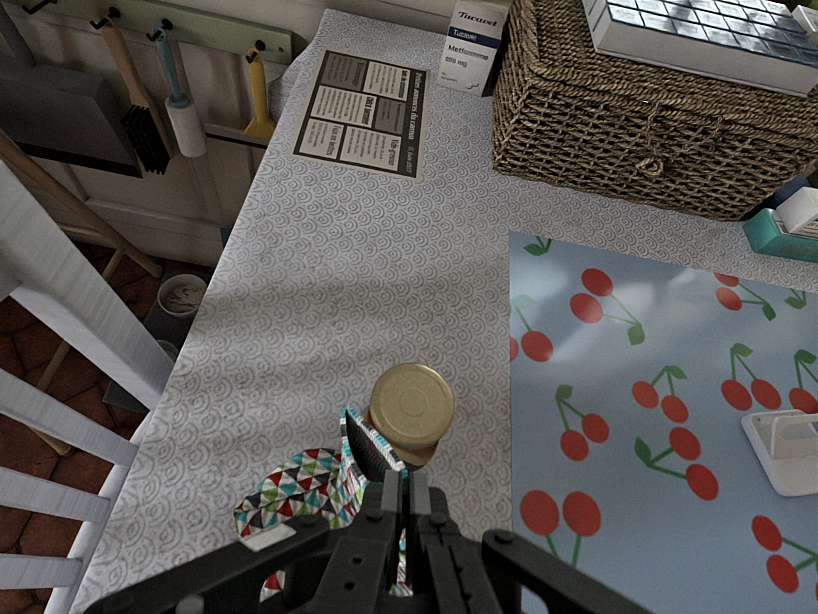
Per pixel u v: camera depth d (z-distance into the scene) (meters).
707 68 0.423
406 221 0.443
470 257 0.432
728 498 0.346
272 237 0.406
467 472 0.326
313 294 0.383
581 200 0.500
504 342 0.388
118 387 1.056
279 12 0.663
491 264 0.431
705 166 0.455
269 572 0.106
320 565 0.117
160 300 1.152
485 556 0.119
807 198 0.460
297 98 0.512
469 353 0.377
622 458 0.349
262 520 0.261
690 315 0.436
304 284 0.387
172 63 0.702
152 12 0.671
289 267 0.393
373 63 0.571
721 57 0.413
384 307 0.388
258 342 0.352
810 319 0.458
